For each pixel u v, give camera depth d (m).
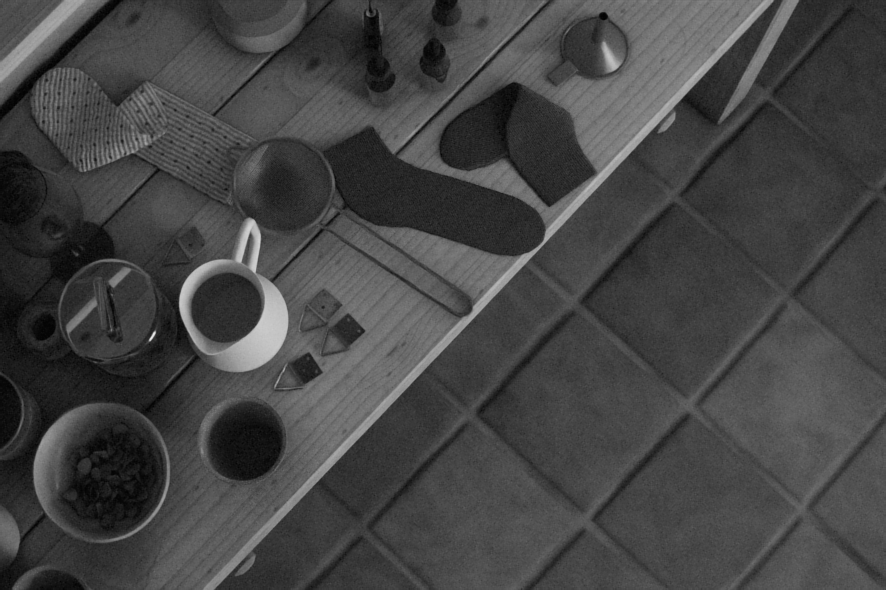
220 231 1.450
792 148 2.330
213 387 1.415
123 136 1.447
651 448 2.236
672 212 2.311
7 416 1.407
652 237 2.303
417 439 2.242
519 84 1.455
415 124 1.469
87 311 1.323
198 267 1.309
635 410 2.243
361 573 2.199
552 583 2.189
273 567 2.204
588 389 2.252
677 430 2.235
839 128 2.336
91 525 1.366
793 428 2.231
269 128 1.472
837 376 2.247
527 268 2.298
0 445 1.401
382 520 2.216
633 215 2.311
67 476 1.383
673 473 2.221
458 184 1.450
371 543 2.213
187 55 1.492
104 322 1.294
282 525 2.218
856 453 2.222
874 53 2.364
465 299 1.429
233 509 1.389
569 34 1.481
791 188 2.315
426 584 2.197
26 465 1.403
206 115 1.472
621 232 2.306
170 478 1.397
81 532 1.344
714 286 2.283
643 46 1.482
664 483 2.218
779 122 2.340
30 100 1.482
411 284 1.419
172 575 1.376
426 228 1.442
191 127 1.469
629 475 2.228
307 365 1.417
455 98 1.474
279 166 1.455
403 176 1.453
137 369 1.376
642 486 2.218
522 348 2.270
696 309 2.276
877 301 2.272
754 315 2.271
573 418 2.243
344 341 1.420
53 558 1.382
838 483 2.211
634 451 2.230
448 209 1.445
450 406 2.252
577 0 1.495
